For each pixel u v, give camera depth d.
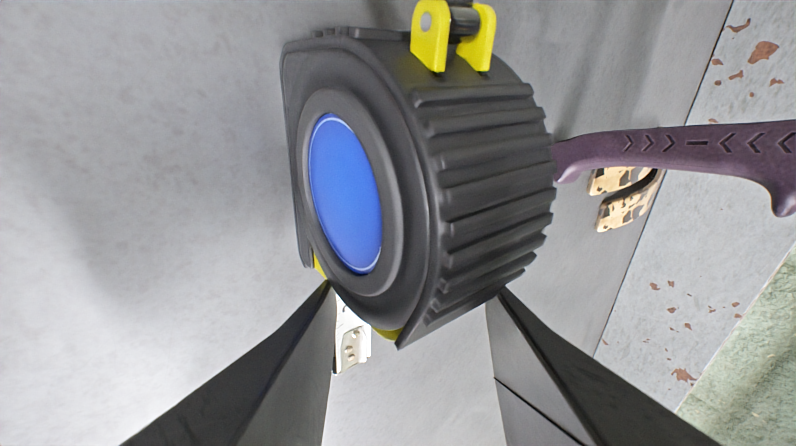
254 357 0.066
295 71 0.080
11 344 0.078
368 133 0.058
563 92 0.168
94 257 0.081
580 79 0.172
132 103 0.073
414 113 0.050
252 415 0.053
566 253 0.259
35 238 0.073
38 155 0.068
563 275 0.275
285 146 0.097
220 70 0.080
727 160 0.124
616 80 0.194
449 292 0.060
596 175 0.222
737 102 0.264
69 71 0.066
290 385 0.066
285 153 0.098
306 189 0.090
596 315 0.396
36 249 0.074
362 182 0.066
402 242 0.060
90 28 0.065
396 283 0.066
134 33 0.069
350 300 0.087
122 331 0.091
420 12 0.055
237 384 0.059
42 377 0.085
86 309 0.084
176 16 0.072
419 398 0.213
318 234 0.090
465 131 0.053
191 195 0.088
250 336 0.117
